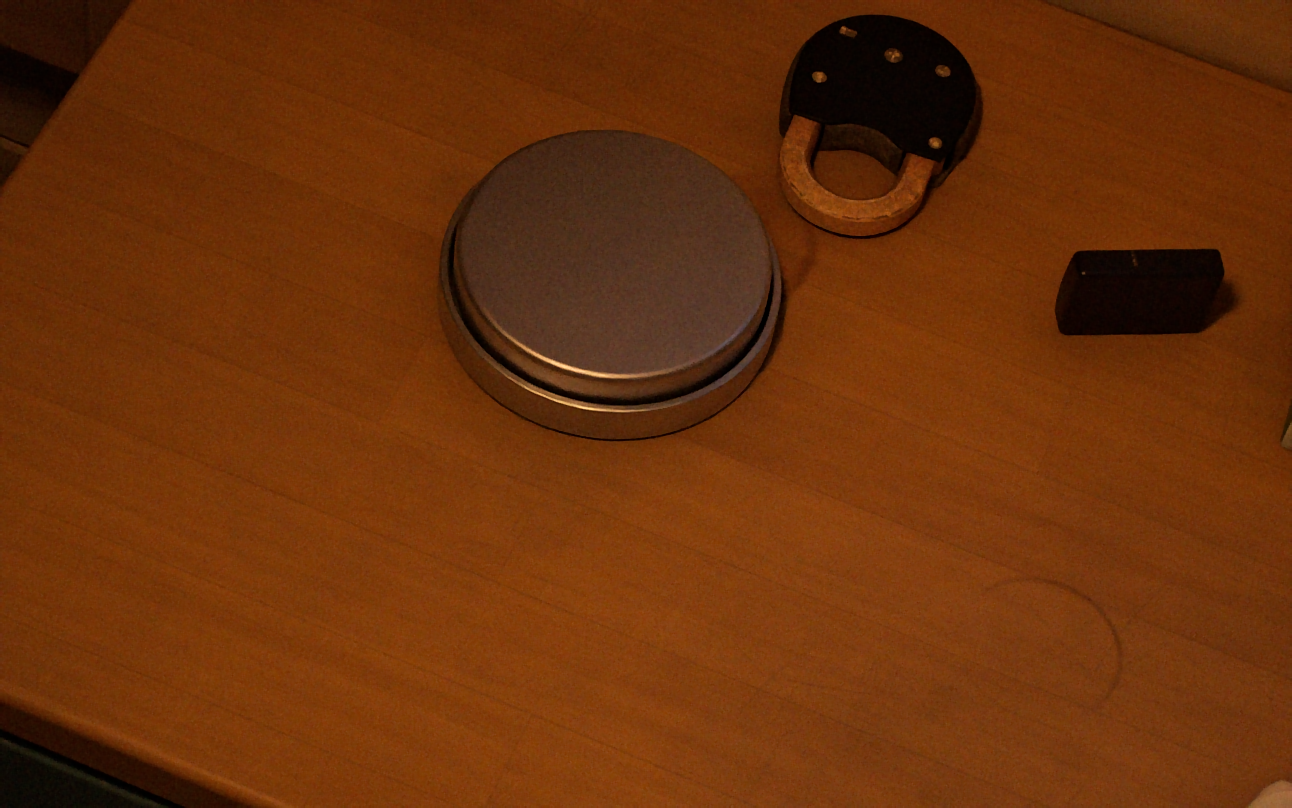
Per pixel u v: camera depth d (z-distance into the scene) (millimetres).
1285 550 1205
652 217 1222
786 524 1189
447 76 1292
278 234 1239
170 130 1263
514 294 1195
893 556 1186
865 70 1295
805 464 1205
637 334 1190
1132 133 1313
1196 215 1292
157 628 1137
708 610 1164
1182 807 1139
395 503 1176
